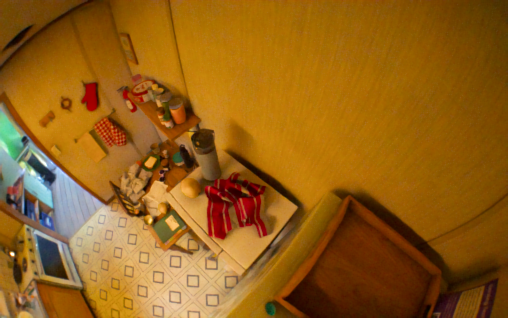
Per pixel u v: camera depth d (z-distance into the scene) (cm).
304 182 63.1
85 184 157.1
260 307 29.3
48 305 46.9
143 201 131.4
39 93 69.7
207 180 74.4
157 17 56.8
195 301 142.4
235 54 46.3
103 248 162.9
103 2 74.0
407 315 20.8
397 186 34.3
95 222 182.0
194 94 79.3
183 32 53.8
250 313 28.5
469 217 17.4
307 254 36.3
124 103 157.6
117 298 128.2
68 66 84.4
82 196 202.8
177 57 67.0
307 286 31.1
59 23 53.0
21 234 69.5
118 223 186.5
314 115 42.1
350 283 30.3
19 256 53.1
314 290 30.4
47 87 75.0
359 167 41.0
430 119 20.5
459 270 20.9
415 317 19.3
